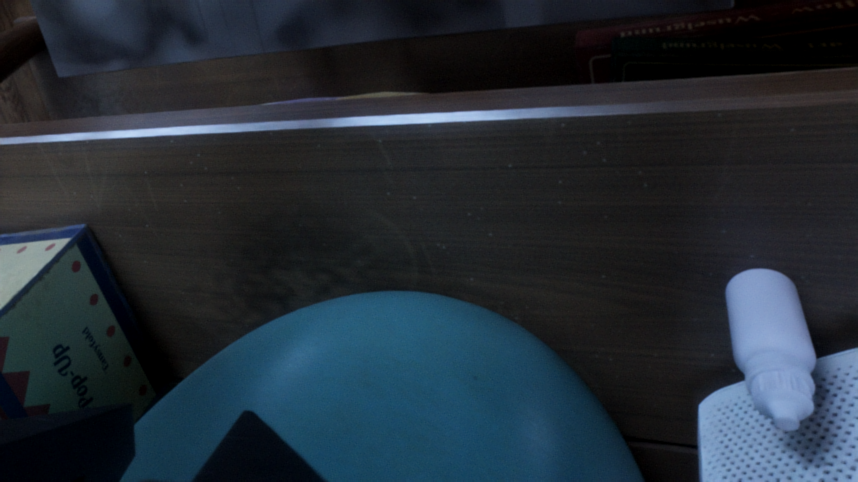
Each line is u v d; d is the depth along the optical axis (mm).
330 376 281
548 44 776
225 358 339
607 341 327
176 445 278
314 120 365
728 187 263
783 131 243
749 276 268
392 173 352
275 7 501
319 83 970
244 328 463
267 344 327
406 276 377
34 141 482
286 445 98
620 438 281
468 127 318
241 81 1036
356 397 266
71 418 120
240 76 1033
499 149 315
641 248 297
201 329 485
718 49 609
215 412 287
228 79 1046
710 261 281
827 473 234
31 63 1240
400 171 349
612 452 261
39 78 1248
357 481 229
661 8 363
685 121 262
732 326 261
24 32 1161
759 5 635
